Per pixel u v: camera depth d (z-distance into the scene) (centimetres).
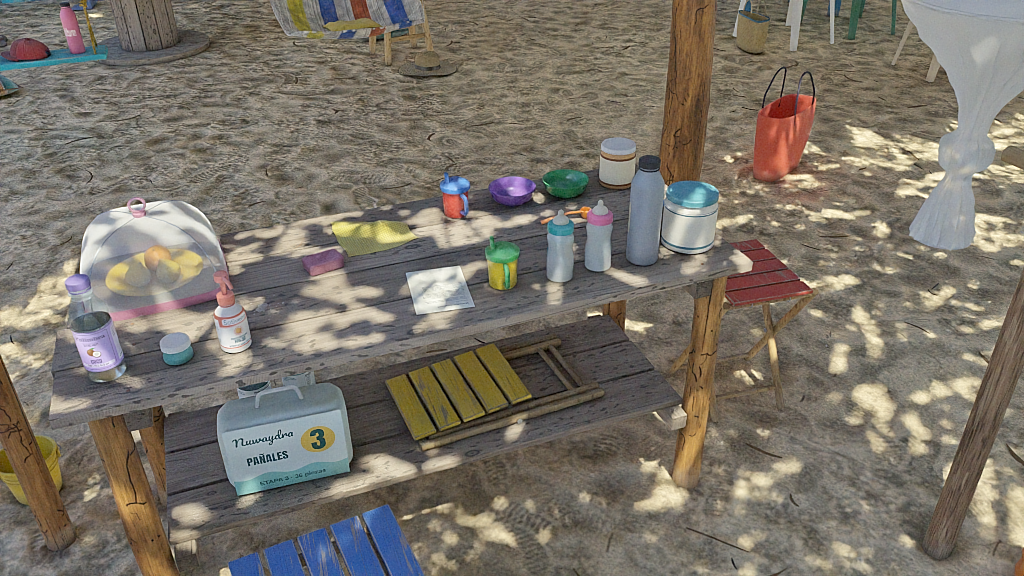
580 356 236.7
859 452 243.9
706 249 195.4
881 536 217.0
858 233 358.1
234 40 635.1
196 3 741.8
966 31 159.9
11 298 321.9
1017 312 172.8
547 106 501.4
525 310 175.7
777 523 221.1
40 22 692.3
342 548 158.5
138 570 210.9
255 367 159.9
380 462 201.2
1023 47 157.3
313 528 221.7
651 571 208.0
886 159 425.7
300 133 467.2
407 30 632.0
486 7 715.2
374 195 396.9
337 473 196.8
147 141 460.2
